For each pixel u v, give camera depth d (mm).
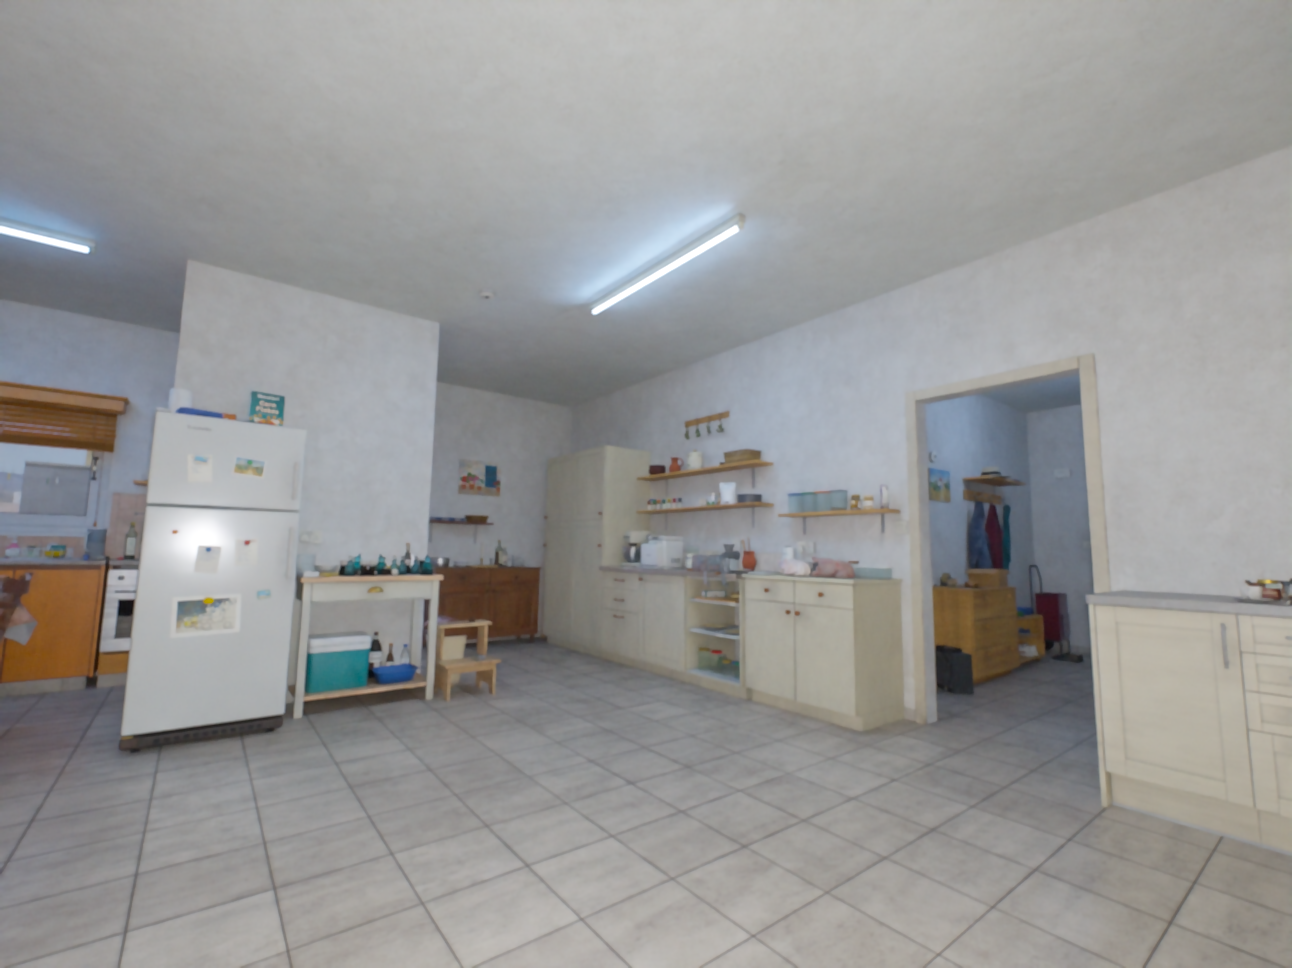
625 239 3402
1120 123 2432
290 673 3850
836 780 2688
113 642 4180
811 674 3640
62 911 1650
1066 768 2886
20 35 2091
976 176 2787
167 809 2290
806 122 2454
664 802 2425
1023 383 3387
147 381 4877
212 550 3122
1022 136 2516
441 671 4072
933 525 5330
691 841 2103
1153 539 2811
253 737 3158
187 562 3054
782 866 1945
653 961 1486
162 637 2969
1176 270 2821
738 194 2957
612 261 3665
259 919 1628
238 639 3163
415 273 3867
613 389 6596
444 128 2523
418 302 4326
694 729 3421
